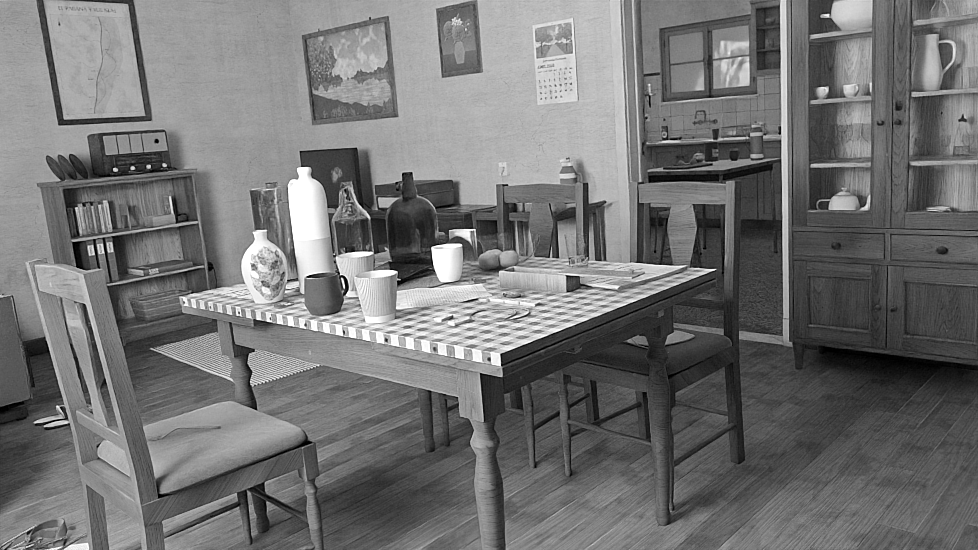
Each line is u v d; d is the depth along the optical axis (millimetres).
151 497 1812
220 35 5822
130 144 5119
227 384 4111
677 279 2119
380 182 5893
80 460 2067
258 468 1985
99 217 5124
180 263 5423
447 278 2289
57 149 5065
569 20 4522
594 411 3140
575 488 2655
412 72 5452
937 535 2207
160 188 5545
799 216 3505
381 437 3233
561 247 4880
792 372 3624
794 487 2545
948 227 3123
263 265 2170
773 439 2919
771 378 3567
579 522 2430
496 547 1787
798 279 3561
